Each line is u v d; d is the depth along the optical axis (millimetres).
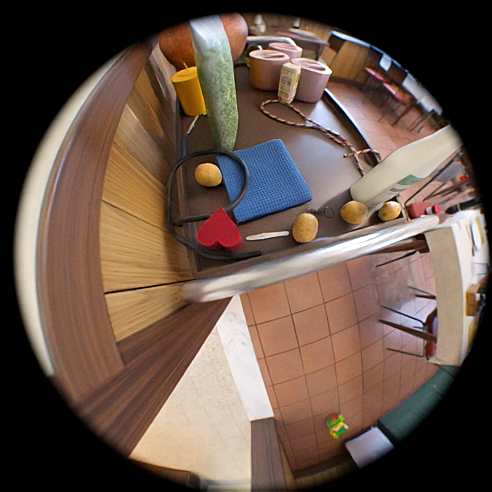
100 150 90
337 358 972
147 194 208
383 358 955
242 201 242
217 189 257
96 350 62
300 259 130
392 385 901
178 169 240
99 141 86
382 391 898
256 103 293
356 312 1021
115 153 131
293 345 992
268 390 940
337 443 814
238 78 315
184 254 316
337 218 251
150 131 225
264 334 1005
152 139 234
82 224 75
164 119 299
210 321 333
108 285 107
